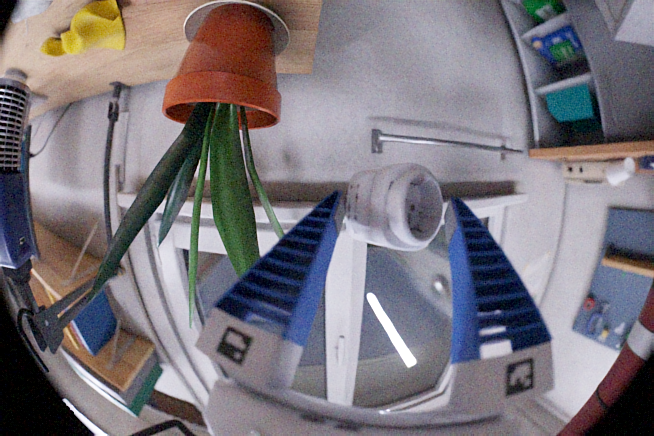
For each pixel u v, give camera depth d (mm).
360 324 462
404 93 460
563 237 635
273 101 195
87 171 285
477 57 519
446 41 493
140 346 256
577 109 371
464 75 502
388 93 452
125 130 319
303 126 415
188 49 153
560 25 341
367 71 443
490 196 463
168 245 352
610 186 377
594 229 443
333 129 427
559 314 488
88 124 283
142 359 214
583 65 457
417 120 465
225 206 162
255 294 81
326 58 425
